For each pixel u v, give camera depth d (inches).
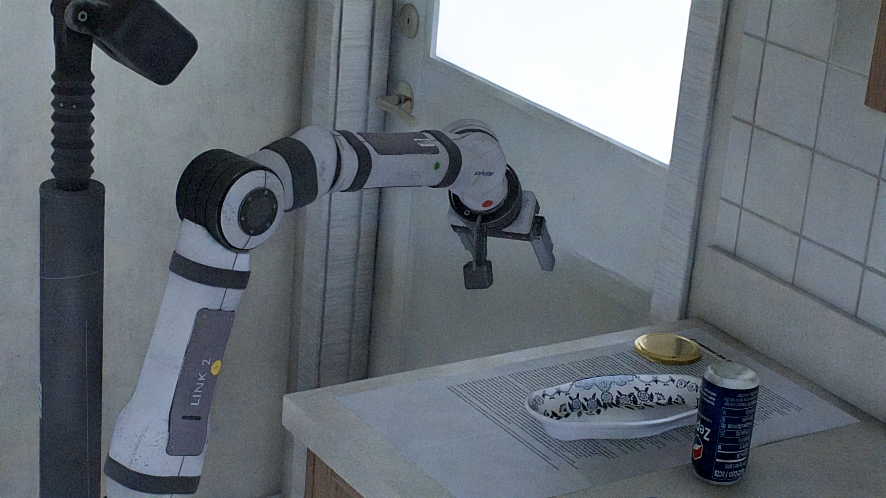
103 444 127.10
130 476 55.58
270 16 122.76
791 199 84.64
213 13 120.30
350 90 122.24
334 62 121.01
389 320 127.43
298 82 125.76
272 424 134.69
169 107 120.88
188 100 121.49
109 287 123.06
